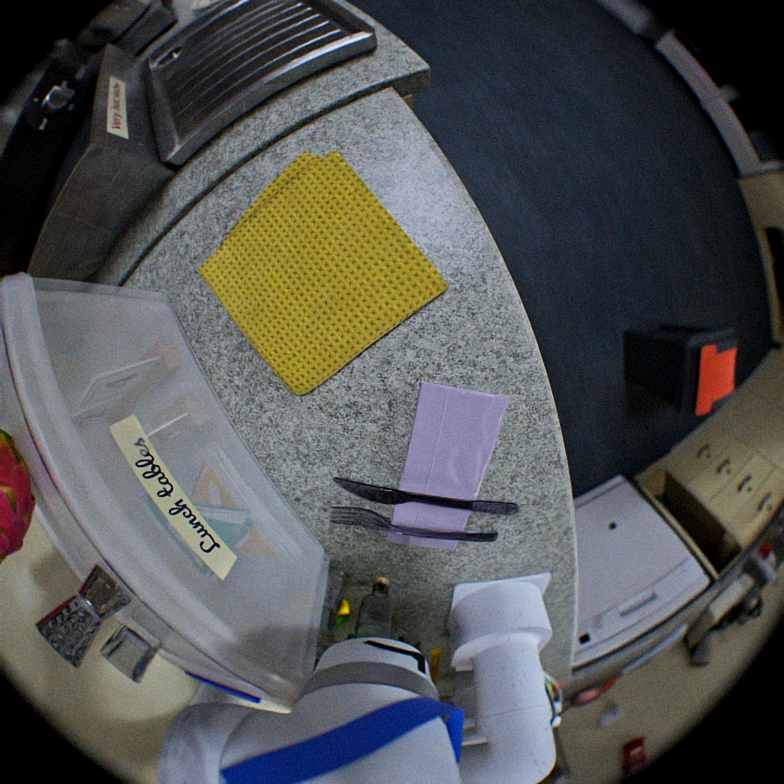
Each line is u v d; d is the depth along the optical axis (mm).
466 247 198
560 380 1060
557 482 240
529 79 657
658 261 813
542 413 224
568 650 343
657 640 348
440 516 263
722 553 394
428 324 219
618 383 1013
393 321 211
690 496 709
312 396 250
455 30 596
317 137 184
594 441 1104
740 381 801
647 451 1066
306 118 181
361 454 259
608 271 893
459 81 735
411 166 184
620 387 1016
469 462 241
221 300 220
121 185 162
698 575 382
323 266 206
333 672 95
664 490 948
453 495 255
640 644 368
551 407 223
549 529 256
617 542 804
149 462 153
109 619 183
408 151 180
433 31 620
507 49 598
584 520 1025
